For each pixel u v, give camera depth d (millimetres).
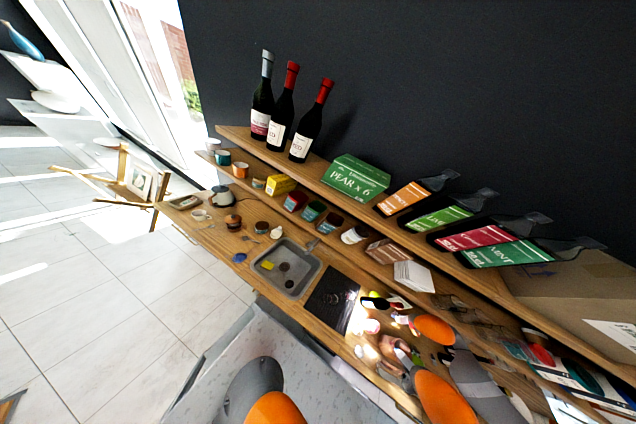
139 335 984
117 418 766
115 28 878
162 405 834
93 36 1062
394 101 429
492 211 474
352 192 463
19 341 826
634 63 245
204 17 557
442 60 341
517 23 273
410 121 439
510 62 300
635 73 249
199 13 557
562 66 276
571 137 318
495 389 480
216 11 523
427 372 471
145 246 1364
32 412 709
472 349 921
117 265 1201
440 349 852
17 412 698
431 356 796
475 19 291
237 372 587
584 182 346
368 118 489
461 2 287
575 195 365
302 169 515
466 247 376
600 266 330
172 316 1099
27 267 1030
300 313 740
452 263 407
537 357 469
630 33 233
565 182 361
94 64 1328
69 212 1353
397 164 532
